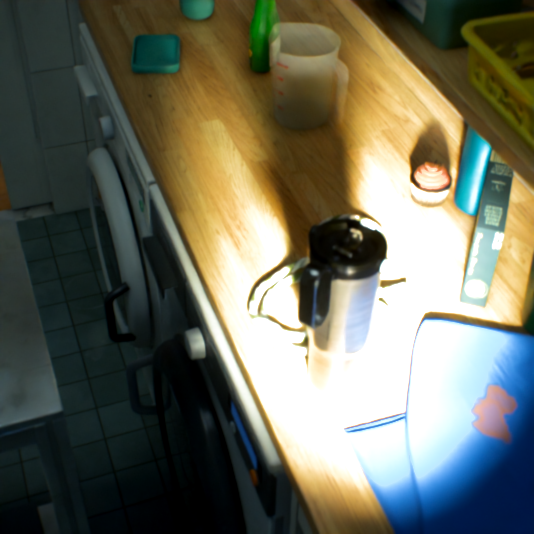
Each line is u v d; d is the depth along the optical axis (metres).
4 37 2.379
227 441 1.309
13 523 1.667
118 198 1.746
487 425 1.030
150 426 2.151
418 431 1.025
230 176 1.410
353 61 1.692
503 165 1.216
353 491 0.980
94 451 2.093
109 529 1.941
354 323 0.983
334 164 1.440
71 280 2.528
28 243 2.643
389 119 1.543
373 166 1.438
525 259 1.276
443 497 0.956
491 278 1.163
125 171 1.682
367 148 1.476
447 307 1.199
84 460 2.074
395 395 1.083
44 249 2.625
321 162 1.444
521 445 1.009
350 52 1.718
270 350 1.134
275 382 1.095
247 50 1.715
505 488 0.966
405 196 1.381
